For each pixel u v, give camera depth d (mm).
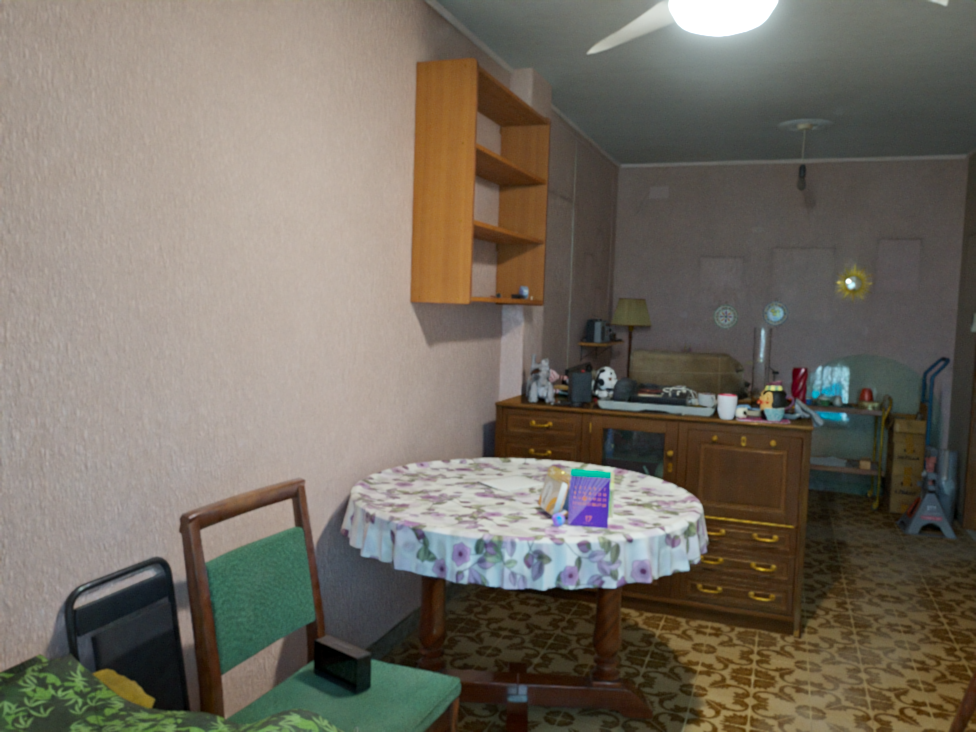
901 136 5480
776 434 3481
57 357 1696
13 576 1627
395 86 3037
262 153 2306
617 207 6935
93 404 1791
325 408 2701
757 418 3597
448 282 3192
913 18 3312
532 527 2348
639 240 6886
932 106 4677
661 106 4886
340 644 1973
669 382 4060
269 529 2441
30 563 1663
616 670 2785
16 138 1579
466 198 3146
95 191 1764
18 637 1646
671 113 5052
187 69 2006
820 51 3766
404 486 2812
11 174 1573
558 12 3378
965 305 5828
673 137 5754
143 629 1891
